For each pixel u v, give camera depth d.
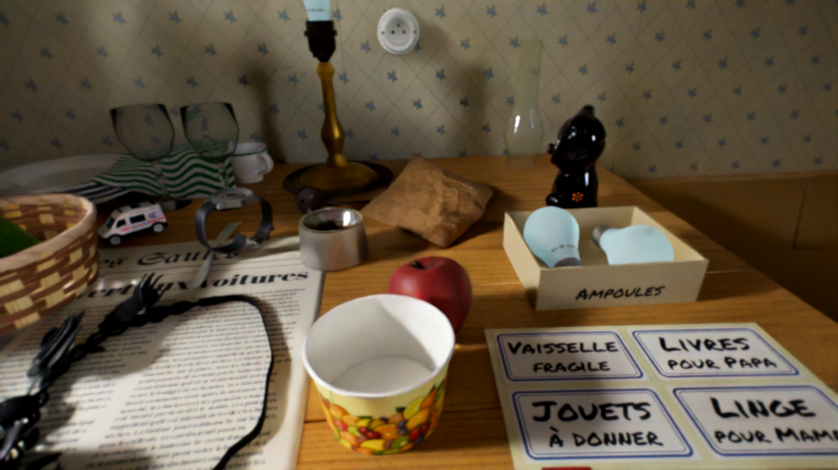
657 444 0.265
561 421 0.281
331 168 0.698
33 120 0.771
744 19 0.776
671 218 0.557
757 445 0.263
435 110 0.809
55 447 0.275
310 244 0.451
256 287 0.433
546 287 0.377
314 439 0.275
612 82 0.809
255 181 0.722
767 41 0.795
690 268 0.379
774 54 0.807
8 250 0.420
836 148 0.901
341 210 0.499
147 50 0.733
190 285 0.433
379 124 0.814
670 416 0.283
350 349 0.318
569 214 0.441
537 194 0.643
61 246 0.382
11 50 0.721
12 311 0.367
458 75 0.784
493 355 0.337
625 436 0.270
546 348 0.342
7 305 0.361
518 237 0.431
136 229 0.534
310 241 0.449
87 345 0.348
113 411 0.299
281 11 0.719
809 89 0.841
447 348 0.284
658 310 0.386
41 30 0.710
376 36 0.746
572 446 0.264
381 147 0.834
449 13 0.738
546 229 0.429
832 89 0.844
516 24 0.753
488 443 0.269
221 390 0.313
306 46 0.745
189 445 0.273
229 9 0.713
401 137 0.828
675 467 0.252
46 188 0.588
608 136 0.855
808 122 0.871
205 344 0.358
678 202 0.887
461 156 0.853
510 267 0.457
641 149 0.872
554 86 0.804
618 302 0.391
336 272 0.456
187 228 0.564
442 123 0.821
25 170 0.665
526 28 0.756
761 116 0.859
